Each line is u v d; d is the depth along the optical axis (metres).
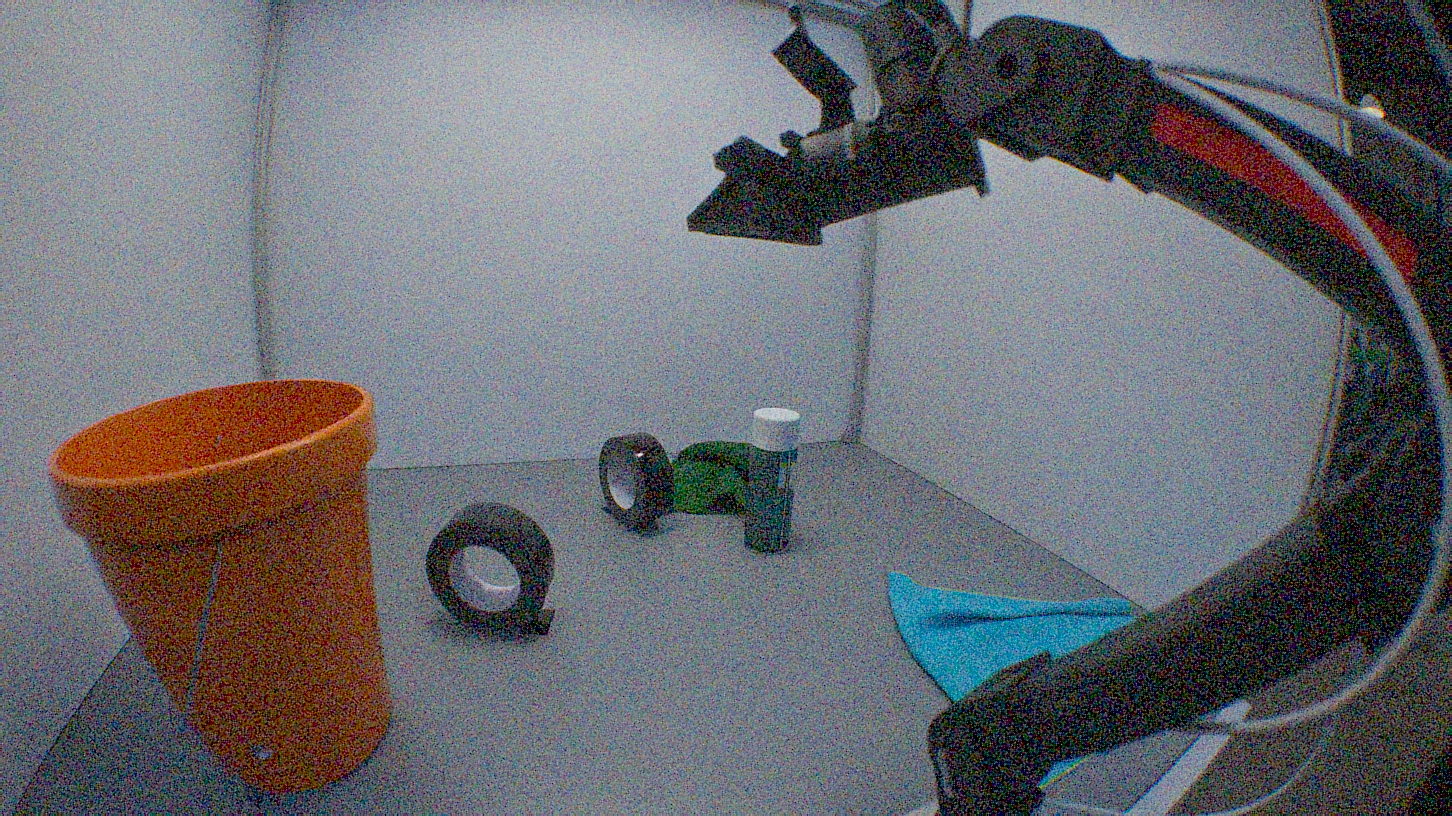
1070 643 0.480
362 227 0.839
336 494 0.299
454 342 0.939
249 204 0.735
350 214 0.826
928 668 0.469
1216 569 0.416
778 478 0.688
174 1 0.369
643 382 1.056
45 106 0.216
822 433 1.197
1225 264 0.396
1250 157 0.106
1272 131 0.094
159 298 0.497
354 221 0.831
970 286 0.841
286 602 0.263
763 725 0.422
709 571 0.676
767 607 0.599
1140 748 0.315
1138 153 0.150
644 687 0.469
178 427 0.350
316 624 0.286
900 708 0.430
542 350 0.988
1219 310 0.413
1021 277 0.728
